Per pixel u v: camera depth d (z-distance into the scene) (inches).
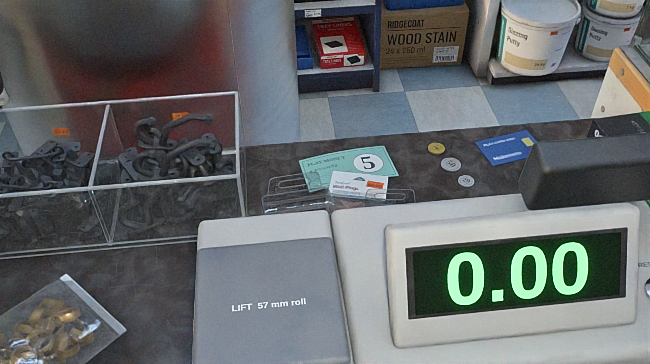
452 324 16.73
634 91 35.62
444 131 36.91
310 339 16.56
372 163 34.71
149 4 36.71
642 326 17.22
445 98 95.91
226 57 41.68
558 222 16.43
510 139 36.19
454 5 96.85
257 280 17.97
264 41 43.90
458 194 33.12
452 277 16.43
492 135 36.55
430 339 16.76
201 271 18.22
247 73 43.82
